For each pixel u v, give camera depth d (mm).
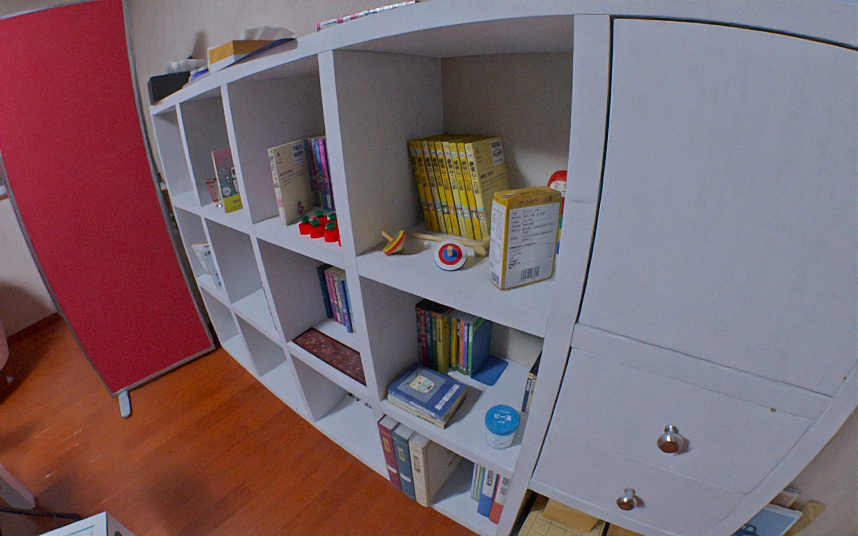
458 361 840
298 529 819
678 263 303
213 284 1323
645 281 332
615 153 303
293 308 975
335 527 833
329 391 1181
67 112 828
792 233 220
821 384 229
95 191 989
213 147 990
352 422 1154
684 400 345
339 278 949
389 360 769
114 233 1084
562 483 530
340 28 425
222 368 1445
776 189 219
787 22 158
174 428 1116
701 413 335
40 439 931
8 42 584
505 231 440
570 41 410
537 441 521
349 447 1058
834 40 138
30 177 791
